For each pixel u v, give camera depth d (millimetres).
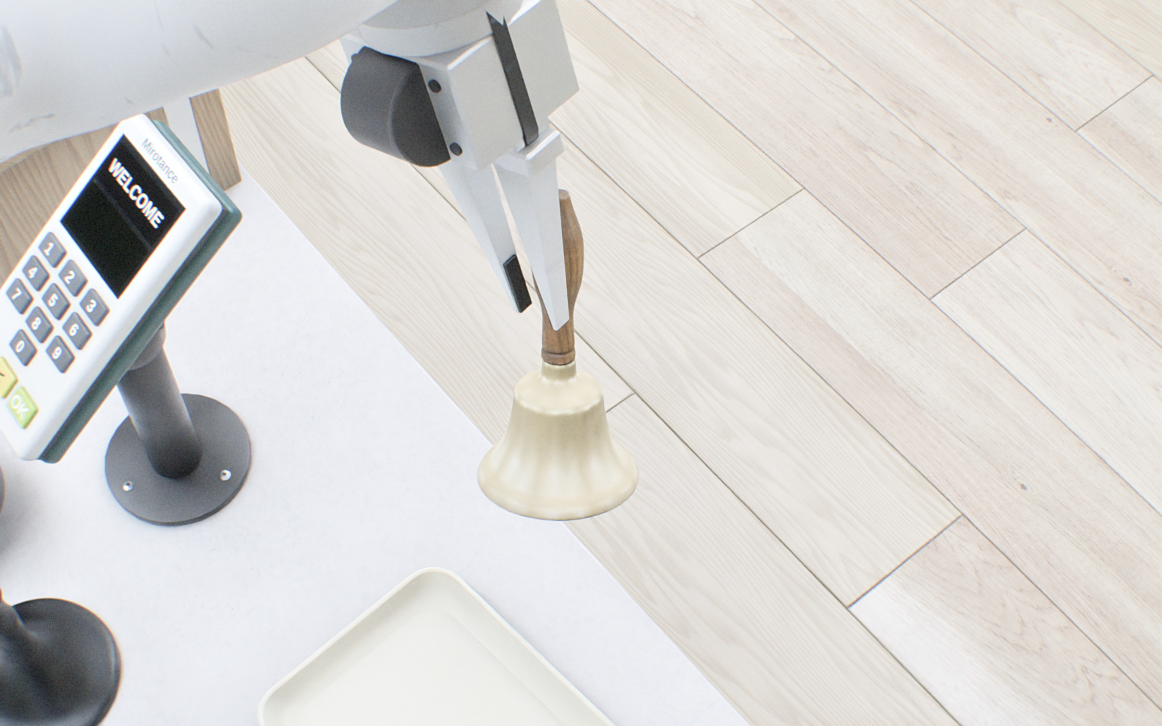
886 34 2418
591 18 2427
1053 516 1969
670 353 2096
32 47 415
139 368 836
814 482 1994
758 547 1945
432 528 927
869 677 1853
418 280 2157
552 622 896
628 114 2320
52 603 889
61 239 784
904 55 2394
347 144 2286
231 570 910
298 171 2259
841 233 2206
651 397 2060
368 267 2168
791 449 2020
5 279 973
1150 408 2056
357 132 656
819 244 2195
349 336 998
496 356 2092
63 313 774
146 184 761
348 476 945
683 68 2371
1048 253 2192
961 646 1874
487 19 627
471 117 641
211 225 758
